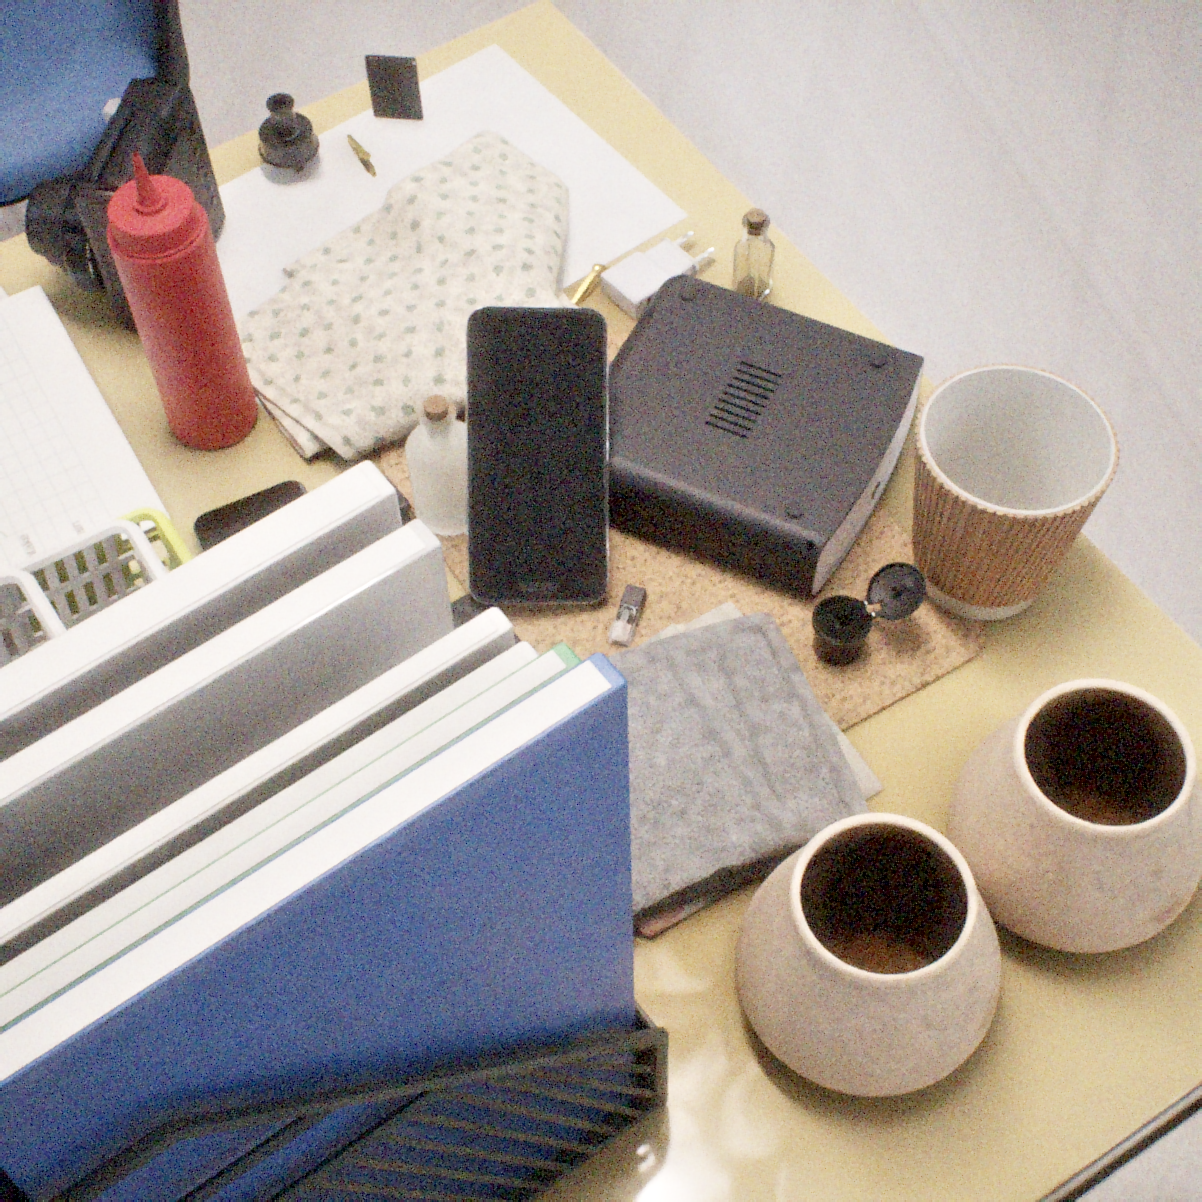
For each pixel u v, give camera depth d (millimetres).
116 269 1153
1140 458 2271
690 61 2668
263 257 1236
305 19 2735
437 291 1159
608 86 1317
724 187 1261
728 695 1026
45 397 1170
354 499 720
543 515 1064
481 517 1058
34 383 1176
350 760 658
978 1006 888
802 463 1070
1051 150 2556
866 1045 873
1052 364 2353
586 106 1306
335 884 586
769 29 2700
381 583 702
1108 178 2525
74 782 669
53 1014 557
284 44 2707
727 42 2688
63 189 1159
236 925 571
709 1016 948
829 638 1033
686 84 2643
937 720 1037
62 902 632
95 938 592
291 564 713
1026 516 970
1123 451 2277
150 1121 618
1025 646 1061
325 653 711
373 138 1294
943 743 1029
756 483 1064
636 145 1284
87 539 1007
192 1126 619
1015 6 2714
